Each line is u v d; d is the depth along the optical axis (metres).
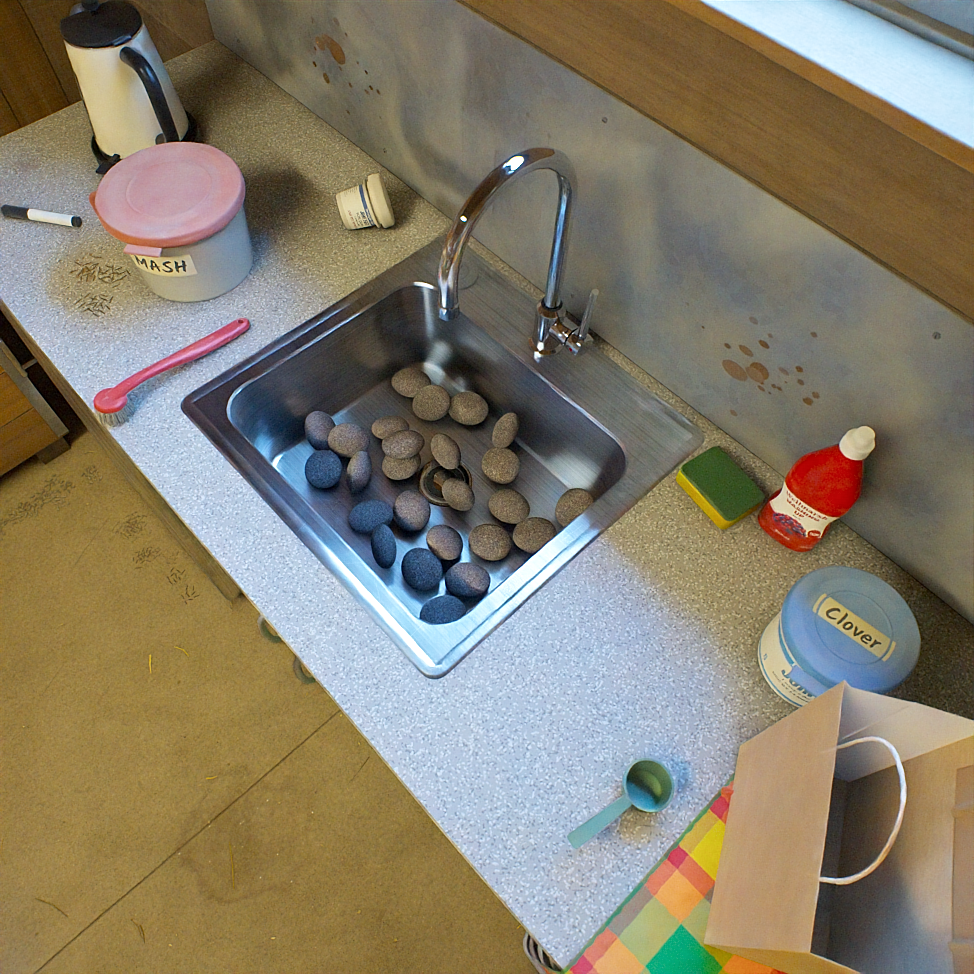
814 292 0.807
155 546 1.940
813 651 0.775
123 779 1.663
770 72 0.699
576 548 0.958
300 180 1.287
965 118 0.595
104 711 1.734
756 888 0.660
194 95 1.397
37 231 1.215
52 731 1.708
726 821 0.808
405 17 1.028
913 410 0.803
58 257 1.188
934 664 0.899
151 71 1.116
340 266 1.193
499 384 1.192
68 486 2.019
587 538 0.965
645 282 0.990
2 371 1.733
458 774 0.826
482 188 0.772
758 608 0.929
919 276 0.711
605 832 0.801
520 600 0.921
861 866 0.738
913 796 0.686
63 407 2.142
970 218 0.644
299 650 0.889
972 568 0.870
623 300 1.044
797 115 0.705
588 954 0.743
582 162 0.946
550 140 0.965
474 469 1.215
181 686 1.767
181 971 1.488
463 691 0.869
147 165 1.093
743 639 0.909
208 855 1.594
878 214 0.705
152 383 1.072
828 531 0.984
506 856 0.788
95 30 1.114
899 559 0.951
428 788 0.818
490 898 1.569
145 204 1.052
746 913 0.663
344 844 1.612
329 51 1.215
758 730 0.857
